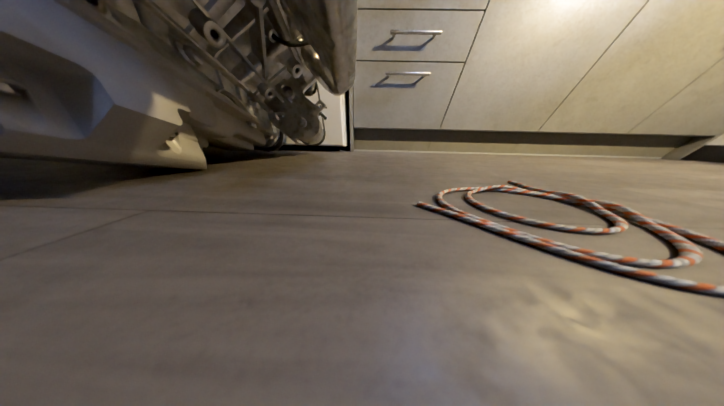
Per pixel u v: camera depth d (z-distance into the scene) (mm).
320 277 88
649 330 67
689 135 788
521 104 701
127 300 73
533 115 731
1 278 83
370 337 62
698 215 178
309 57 355
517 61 598
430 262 100
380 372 53
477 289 83
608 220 161
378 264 98
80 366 52
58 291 77
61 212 151
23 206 161
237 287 81
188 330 63
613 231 132
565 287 85
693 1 486
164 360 54
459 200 205
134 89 172
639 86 641
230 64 345
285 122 516
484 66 612
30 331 61
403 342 61
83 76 146
